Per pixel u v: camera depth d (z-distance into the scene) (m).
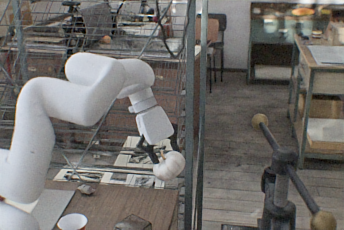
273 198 1.209
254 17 5.311
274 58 6.078
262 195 3.210
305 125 3.430
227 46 6.143
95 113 0.929
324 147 3.564
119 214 1.434
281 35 5.376
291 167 1.090
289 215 1.154
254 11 5.500
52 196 1.525
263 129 1.320
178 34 6.186
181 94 1.550
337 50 3.605
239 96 5.270
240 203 3.112
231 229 1.468
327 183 3.371
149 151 1.357
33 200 0.903
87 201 1.506
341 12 5.486
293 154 1.115
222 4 5.943
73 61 1.016
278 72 5.655
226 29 6.059
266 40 5.426
